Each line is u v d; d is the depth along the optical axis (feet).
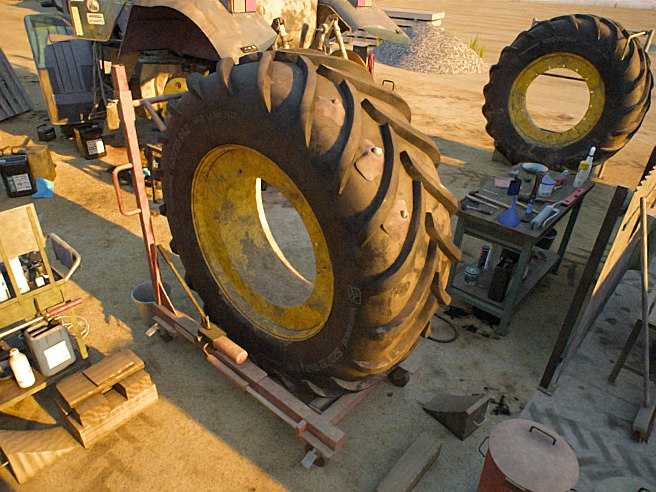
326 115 6.277
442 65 39.896
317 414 8.064
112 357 8.920
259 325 9.294
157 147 16.230
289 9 16.664
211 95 7.264
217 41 12.838
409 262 6.323
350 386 7.912
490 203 11.156
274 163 7.049
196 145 8.090
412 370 9.378
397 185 6.196
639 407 9.681
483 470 7.056
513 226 10.184
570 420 9.334
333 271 7.036
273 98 6.484
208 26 12.936
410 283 6.683
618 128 17.686
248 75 6.814
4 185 16.541
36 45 18.724
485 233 10.977
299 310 8.494
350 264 6.619
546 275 12.986
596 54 17.273
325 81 6.796
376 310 6.717
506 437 6.794
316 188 6.493
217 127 7.482
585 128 18.688
